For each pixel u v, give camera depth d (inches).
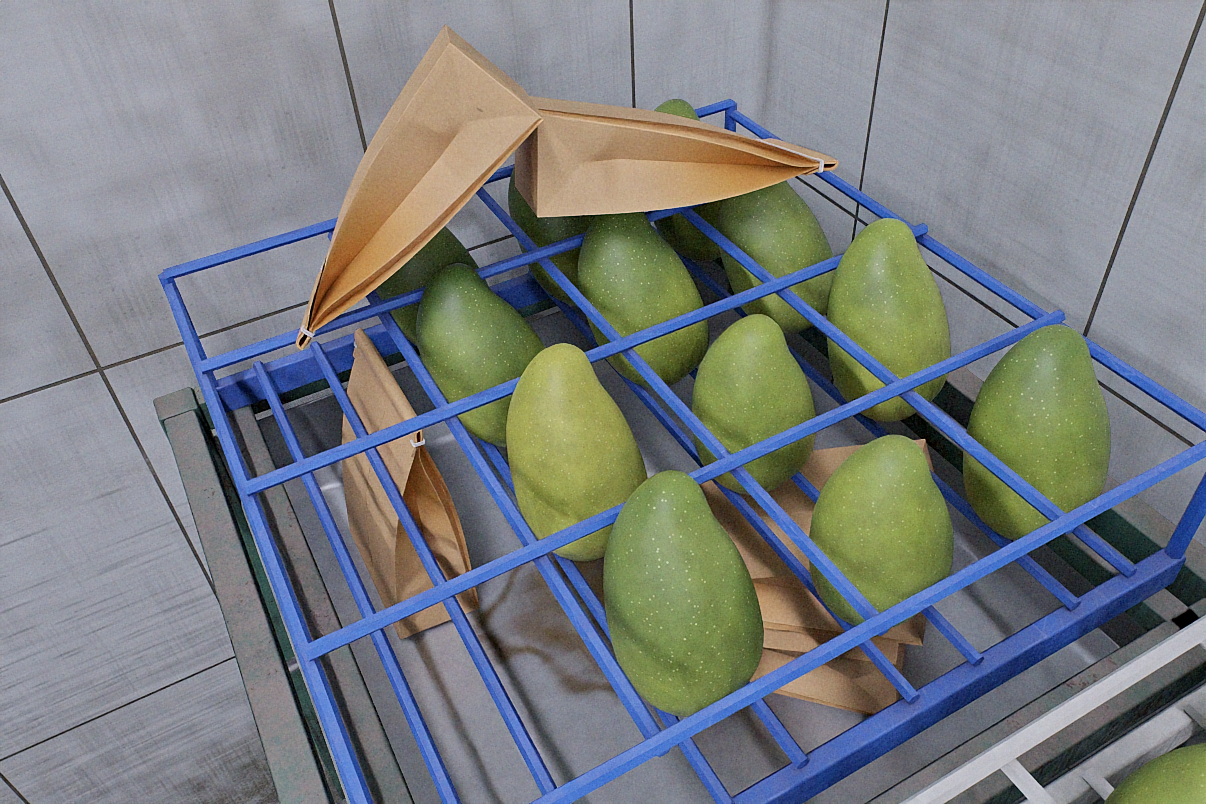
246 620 23.70
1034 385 20.23
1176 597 24.15
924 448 25.55
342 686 22.20
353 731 21.36
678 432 25.89
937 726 25.69
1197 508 21.34
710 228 26.89
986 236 30.29
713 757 25.34
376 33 29.28
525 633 28.44
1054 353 20.16
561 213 23.45
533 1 31.09
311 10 28.02
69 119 26.66
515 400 21.26
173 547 36.68
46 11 25.00
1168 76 23.37
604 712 26.44
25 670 36.69
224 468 31.47
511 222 27.64
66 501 33.38
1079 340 20.28
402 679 20.75
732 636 18.33
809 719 26.00
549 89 33.18
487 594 29.55
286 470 20.27
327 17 28.34
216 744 44.25
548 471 20.97
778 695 26.57
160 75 27.11
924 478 18.43
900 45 30.66
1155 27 23.23
